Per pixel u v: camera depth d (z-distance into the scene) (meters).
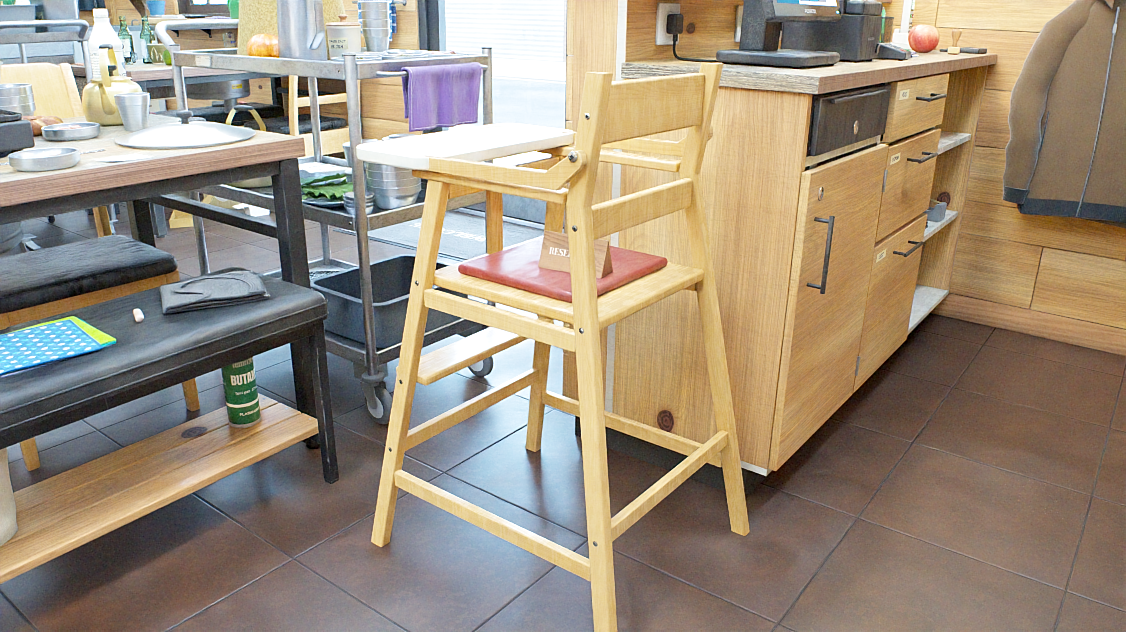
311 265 2.634
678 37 1.752
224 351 1.489
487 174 1.234
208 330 1.469
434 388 2.259
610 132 1.165
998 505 1.758
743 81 1.482
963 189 2.685
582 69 1.695
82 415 1.311
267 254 3.419
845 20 1.799
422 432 1.571
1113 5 2.219
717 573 1.539
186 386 2.077
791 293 1.557
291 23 1.871
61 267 1.859
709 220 1.617
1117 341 2.547
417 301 1.408
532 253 1.476
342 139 4.224
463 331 2.284
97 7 5.528
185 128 1.630
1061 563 1.568
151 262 1.921
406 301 2.040
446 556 1.574
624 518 1.308
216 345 1.475
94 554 1.546
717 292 1.651
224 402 2.155
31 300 1.724
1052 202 2.413
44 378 1.257
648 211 1.317
